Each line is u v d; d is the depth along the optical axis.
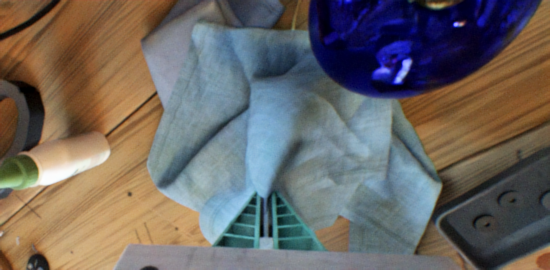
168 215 0.389
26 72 0.397
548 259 0.273
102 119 0.380
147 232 0.407
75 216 0.441
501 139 0.260
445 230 0.286
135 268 0.088
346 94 0.234
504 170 0.260
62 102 0.392
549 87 0.241
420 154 0.275
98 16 0.344
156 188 0.383
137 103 0.359
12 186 0.285
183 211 0.380
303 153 0.217
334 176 0.267
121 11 0.334
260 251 0.086
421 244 0.304
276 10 0.281
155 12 0.322
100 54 0.356
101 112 0.378
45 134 0.416
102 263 0.450
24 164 0.283
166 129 0.340
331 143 0.246
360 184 0.297
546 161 0.252
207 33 0.279
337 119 0.235
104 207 0.419
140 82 0.350
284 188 0.193
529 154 0.257
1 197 0.452
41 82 0.394
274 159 0.170
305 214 0.269
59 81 0.385
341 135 0.247
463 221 0.284
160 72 0.318
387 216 0.297
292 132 0.186
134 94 0.357
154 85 0.346
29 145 0.408
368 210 0.305
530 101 0.247
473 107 0.260
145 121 0.362
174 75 0.314
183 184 0.335
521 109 0.250
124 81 0.356
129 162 0.385
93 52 0.358
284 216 0.144
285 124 0.186
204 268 0.084
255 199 0.164
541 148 0.253
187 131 0.331
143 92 0.352
